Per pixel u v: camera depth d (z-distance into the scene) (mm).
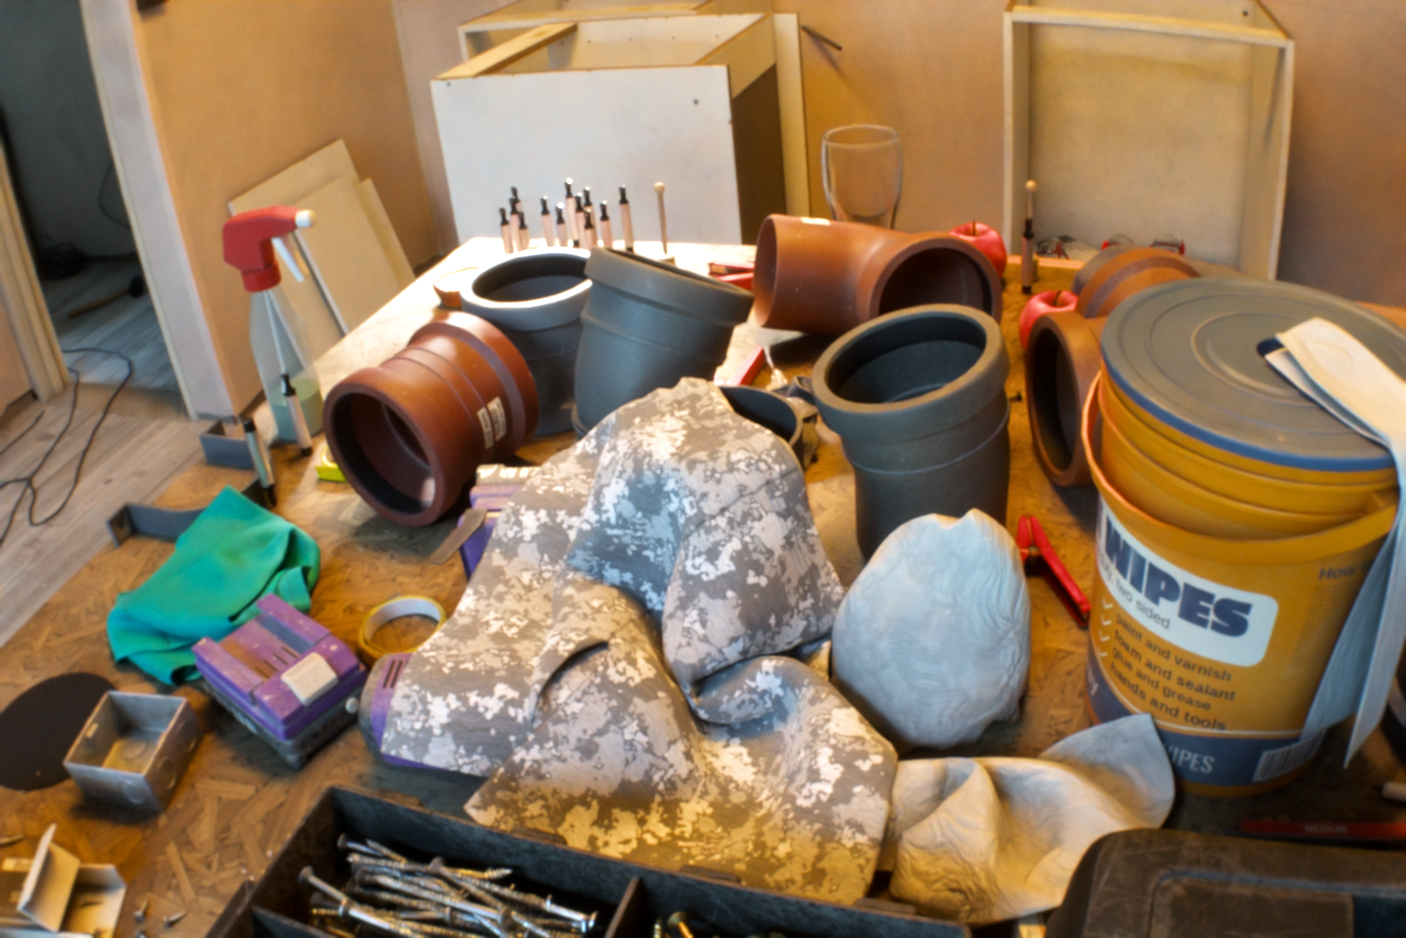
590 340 832
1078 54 2452
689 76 1729
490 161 1926
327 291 2775
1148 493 505
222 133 2479
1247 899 287
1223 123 2408
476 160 1933
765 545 652
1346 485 433
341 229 2836
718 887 435
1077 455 769
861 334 766
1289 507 449
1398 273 2469
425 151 3288
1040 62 2497
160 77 2240
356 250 2880
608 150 1846
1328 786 558
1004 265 1133
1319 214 2481
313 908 463
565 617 648
